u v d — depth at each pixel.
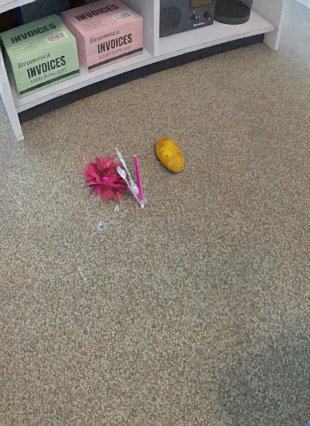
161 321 0.827
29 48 1.032
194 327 0.819
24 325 0.814
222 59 1.389
